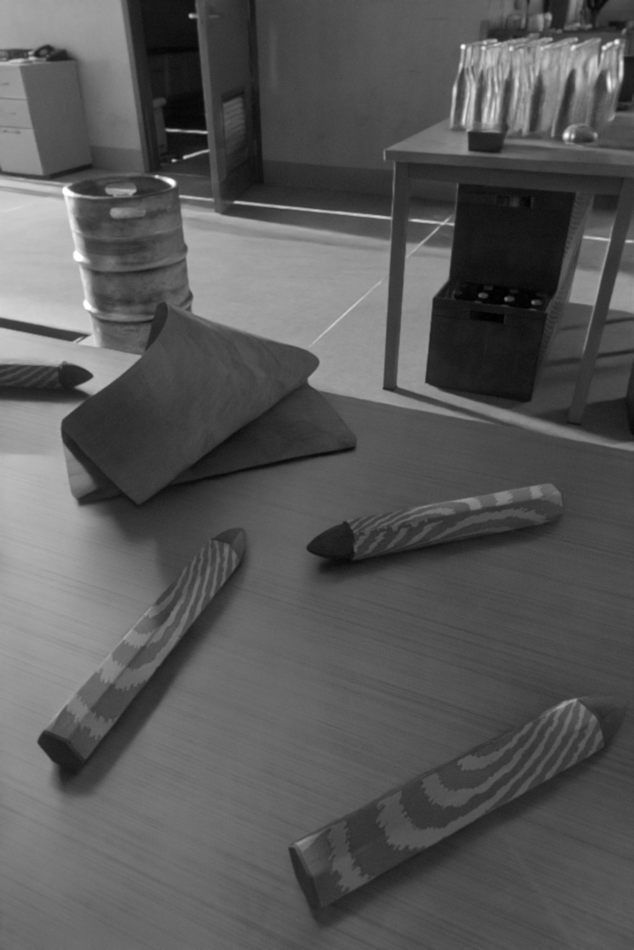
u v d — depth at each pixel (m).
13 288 3.222
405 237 2.083
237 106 4.555
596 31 2.984
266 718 0.235
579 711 0.217
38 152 5.080
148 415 0.316
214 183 4.260
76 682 0.248
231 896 0.188
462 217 2.229
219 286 3.244
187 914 0.185
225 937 0.180
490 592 0.285
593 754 0.223
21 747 0.226
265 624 0.271
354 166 4.799
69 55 5.211
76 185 2.300
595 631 0.267
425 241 3.855
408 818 0.189
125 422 0.314
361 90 4.529
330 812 0.207
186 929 0.182
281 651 0.259
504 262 2.254
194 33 8.373
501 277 2.284
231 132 4.476
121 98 5.224
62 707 0.239
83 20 5.028
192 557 0.304
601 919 0.184
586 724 0.213
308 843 0.183
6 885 0.191
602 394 2.328
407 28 4.244
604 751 0.224
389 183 4.765
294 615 0.274
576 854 0.197
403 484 0.350
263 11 4.517
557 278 2.217
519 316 2.129
